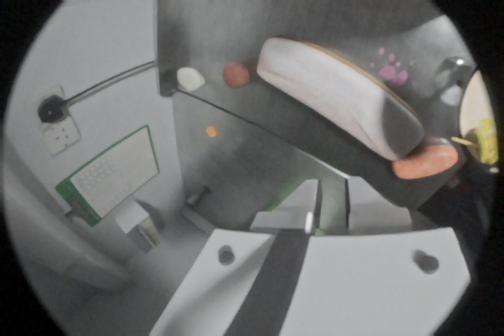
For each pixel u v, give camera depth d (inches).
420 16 5.28
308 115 13.26
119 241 25.32
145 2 11.49
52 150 11.02
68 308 17.34
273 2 9.38
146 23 13.13
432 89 7.08
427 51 6.15
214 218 35.30
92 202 17.60
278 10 9.61
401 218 2.18
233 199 27.02
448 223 37.49
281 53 9.77
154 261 30.98
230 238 2.80
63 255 12.15
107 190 19.18
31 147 9.18
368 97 8.40
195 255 33.60
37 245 9.14
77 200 15.37
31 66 6.63
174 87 18.93
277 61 10.23
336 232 19.09
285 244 2.32
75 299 18.67
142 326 21.98
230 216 30.83
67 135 11.95
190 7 12.37
